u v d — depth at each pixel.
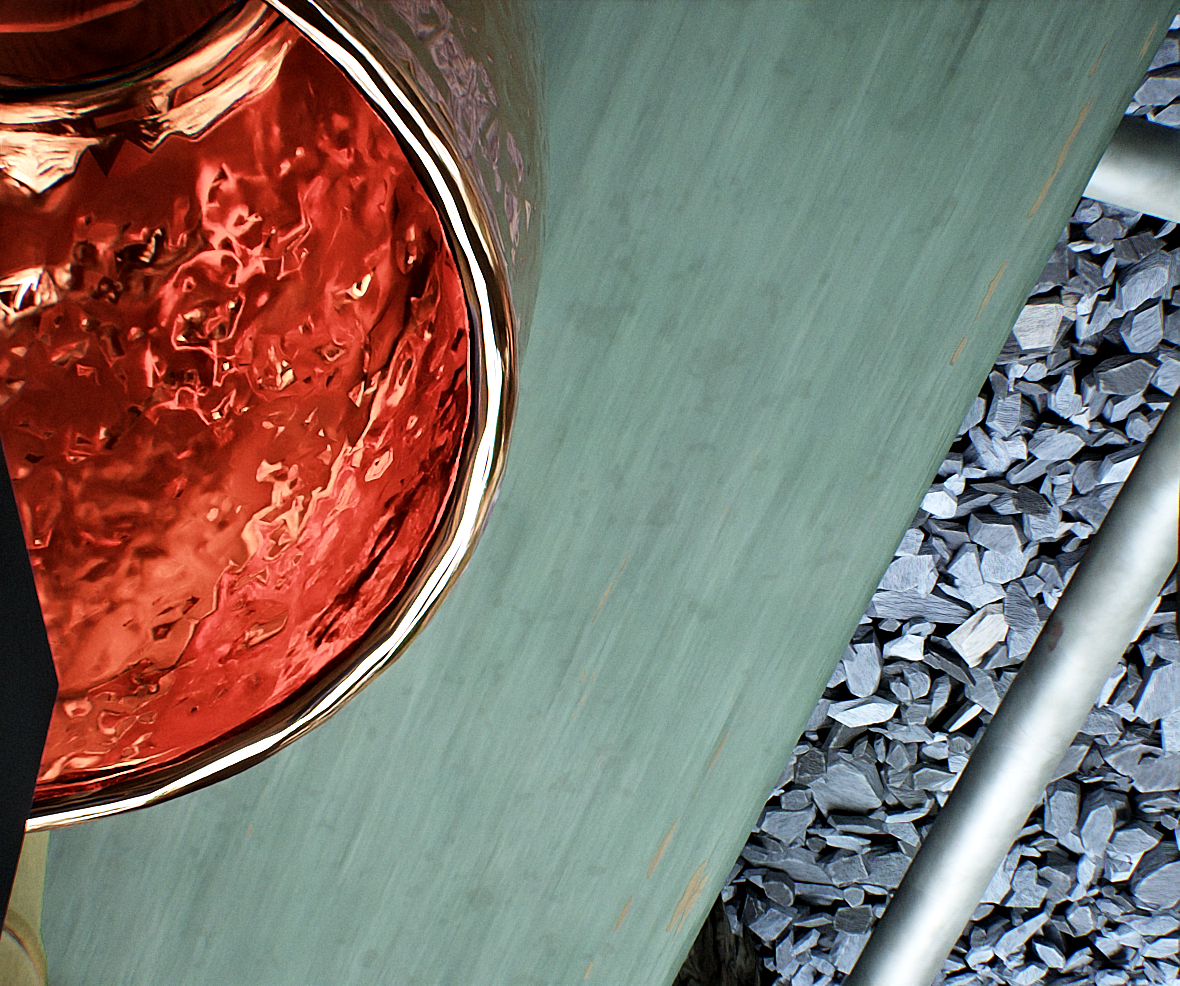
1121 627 0.401
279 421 0.298
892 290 0.347
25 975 0.346
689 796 0.388
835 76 0.332
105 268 0.317
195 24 0.321
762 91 0.332
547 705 0.378
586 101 0.331
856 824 1.217
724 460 0.359
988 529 1.141
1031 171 0.340
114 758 0.263
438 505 0.262
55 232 0.320
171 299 0.314
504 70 0.241
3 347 0.312
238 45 0.322
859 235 0.343
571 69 0.329
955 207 0.342
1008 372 1.113
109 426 0.305
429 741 0.380
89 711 0.271
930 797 1.223
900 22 0.328
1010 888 1.249
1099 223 1.075
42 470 0.302
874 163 0.338
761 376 0.353
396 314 0.295
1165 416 0.390
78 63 0.323
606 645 0.374
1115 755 1.215
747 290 0.346
